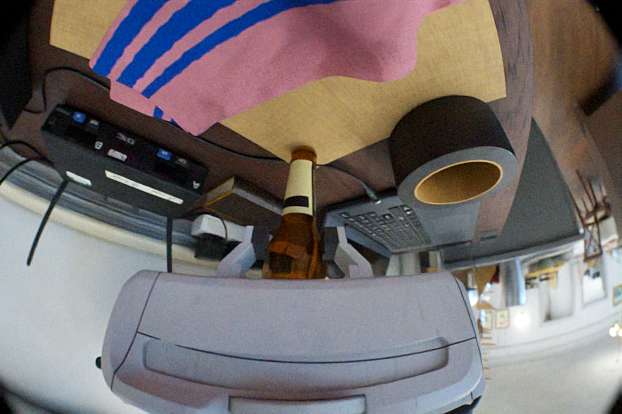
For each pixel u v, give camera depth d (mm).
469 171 168
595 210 691
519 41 55
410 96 124
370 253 434
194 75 103
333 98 135
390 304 93
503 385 2232
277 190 280
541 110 628
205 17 69
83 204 258
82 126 111
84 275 245
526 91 87
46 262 178
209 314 83
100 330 240
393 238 415
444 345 78
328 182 255
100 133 128
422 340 79
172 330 75
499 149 94
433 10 61
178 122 148
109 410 173
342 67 96
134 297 81
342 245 130
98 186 182
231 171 238
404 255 1452
